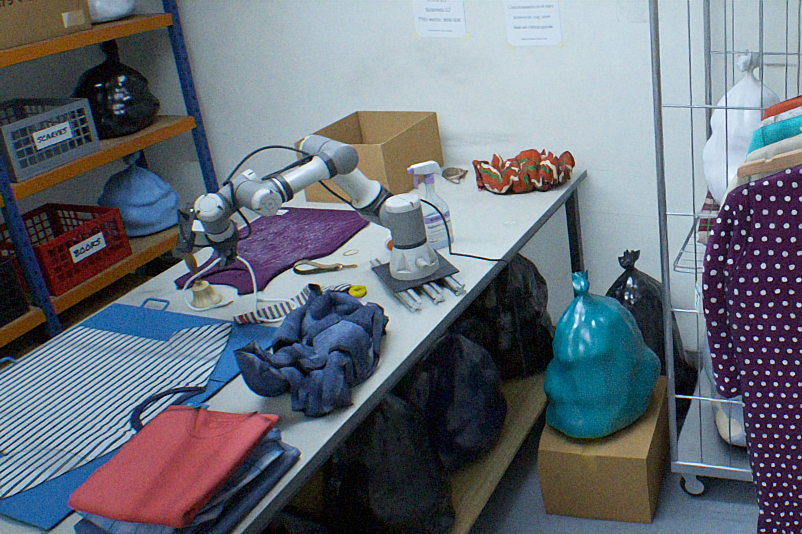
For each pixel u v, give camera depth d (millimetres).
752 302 1235
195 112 3021
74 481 1250
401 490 1861
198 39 2985
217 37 2964
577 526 2288
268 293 1957
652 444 2292
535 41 2708
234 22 2923
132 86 2787
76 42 2454
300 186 1702
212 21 2942
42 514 1167
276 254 2147
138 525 1104
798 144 1337
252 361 1444
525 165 2568
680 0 2562
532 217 2417
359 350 1583
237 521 1190
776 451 1348
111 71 2734
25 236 2296
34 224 2686
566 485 2272
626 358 2251
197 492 1129
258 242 2226
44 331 2498
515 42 2724
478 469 2252
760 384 1300
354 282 2016
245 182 1668
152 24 2775
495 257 2153
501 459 2295
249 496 1235
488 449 2304
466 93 2836
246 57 2969
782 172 1170
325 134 2662
